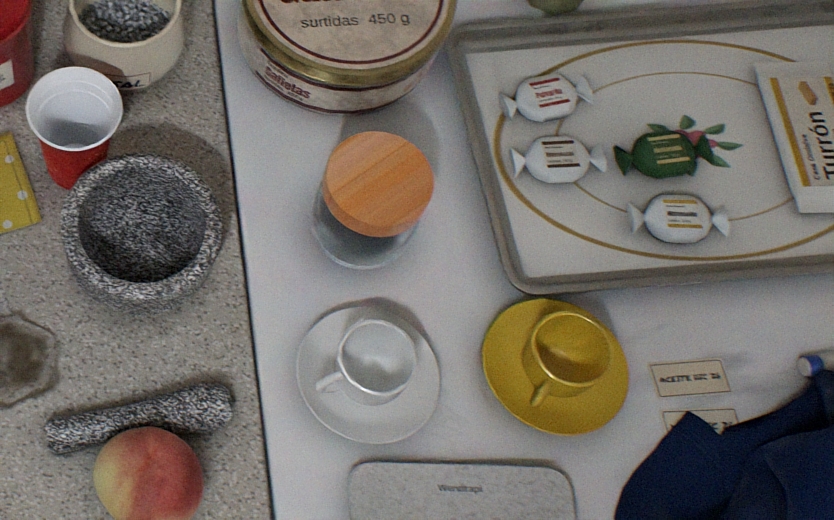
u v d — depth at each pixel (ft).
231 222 3.648
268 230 3.631
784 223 3.553
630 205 3.551
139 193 3.535
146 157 3.413
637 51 3.837
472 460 3.298
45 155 3.574
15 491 3.317
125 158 3.414
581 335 3.320
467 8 3.952
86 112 3.647
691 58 3.817
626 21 3.843
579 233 3.569
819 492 3.044
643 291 3.491
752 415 3.317
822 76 3.707
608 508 3.224
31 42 3.751
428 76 3.844
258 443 3.345
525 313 3.430
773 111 3.671
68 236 3.317
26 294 3.574
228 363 3.452
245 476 3.306
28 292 3.577
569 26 3.847
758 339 3.412
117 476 3.103
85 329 3.517
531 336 3.248
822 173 3.559
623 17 3.828
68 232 3.321
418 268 3.554
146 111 3.834
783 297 3.464
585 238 3.561
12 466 3.348
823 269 3.420
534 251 3.550
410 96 3.815
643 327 3.443
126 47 3.559
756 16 3.857
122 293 3.243
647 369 3.388
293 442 3.342
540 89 3.714
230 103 3.834
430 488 3.211
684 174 3.639
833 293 3.462
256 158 3.741
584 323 3.276
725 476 3.229
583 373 3.329
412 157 3.349
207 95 3.850
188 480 3.088
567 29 3.858
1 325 3.533
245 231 3.634
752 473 3.190
